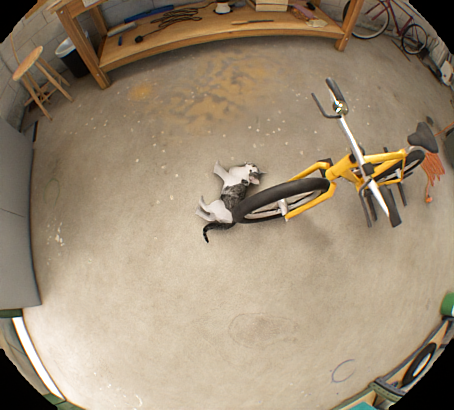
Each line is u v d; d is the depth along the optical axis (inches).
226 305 37.88
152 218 42.32
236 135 46.28
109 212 42.82
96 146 46.99
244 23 45.56
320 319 36.23
